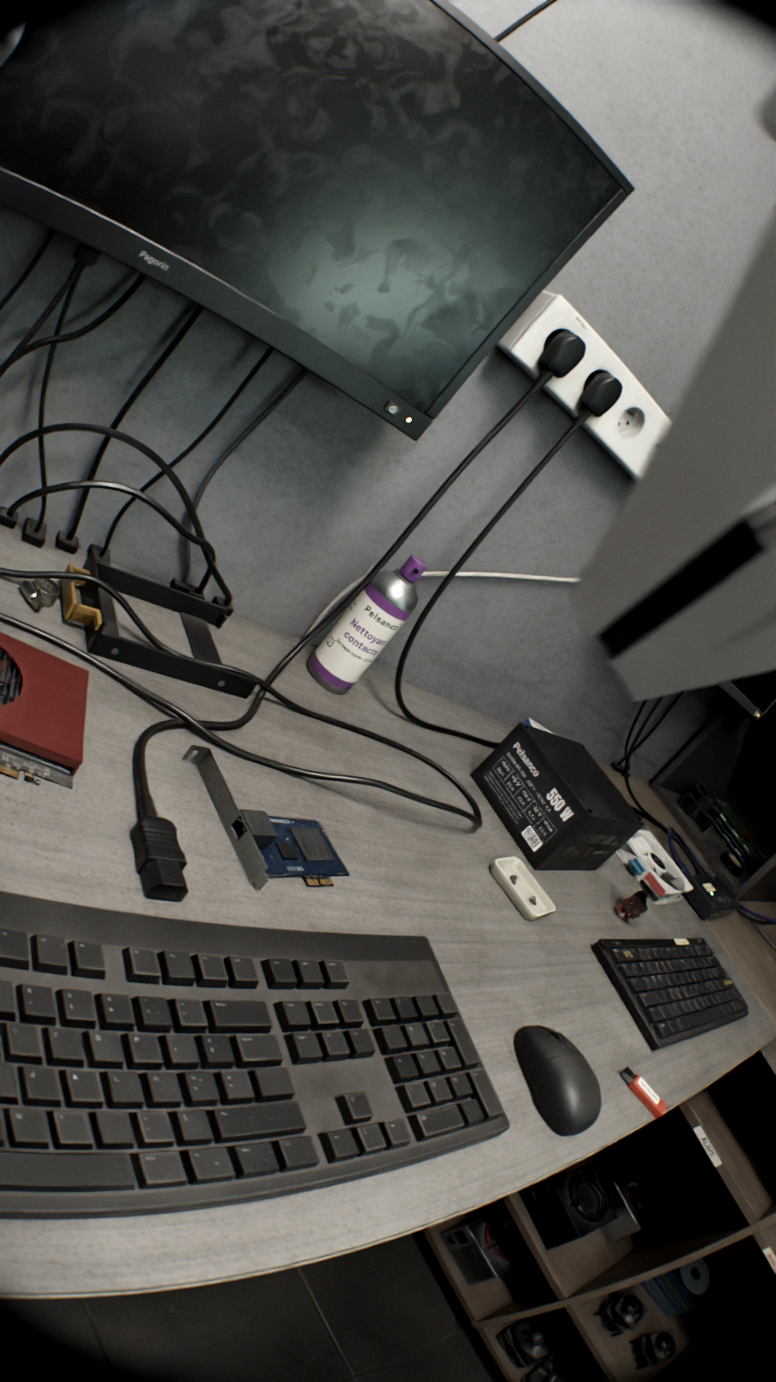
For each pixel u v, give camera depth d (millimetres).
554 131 397
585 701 1070
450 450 688
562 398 646
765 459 52
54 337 431
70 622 500
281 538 682
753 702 1117
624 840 775
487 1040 435
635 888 841
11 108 254
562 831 685
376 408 521
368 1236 250
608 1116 433
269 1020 307
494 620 874
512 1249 1028
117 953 285
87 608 478
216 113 319
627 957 630
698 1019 614
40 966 246
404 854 566
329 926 436
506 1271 968
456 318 493
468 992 468
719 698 1257
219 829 442
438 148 387
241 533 660
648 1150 1223
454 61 336
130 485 579
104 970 266
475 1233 1030
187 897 375
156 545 630
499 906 595
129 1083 231
